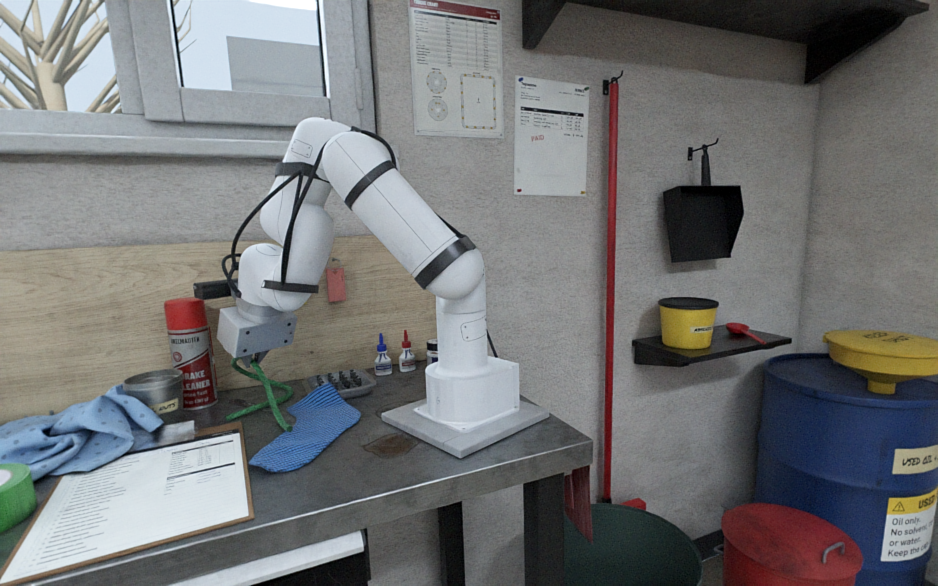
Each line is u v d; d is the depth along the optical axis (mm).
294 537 573
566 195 1299
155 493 622
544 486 754
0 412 863
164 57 914
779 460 1491
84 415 722
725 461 1742
